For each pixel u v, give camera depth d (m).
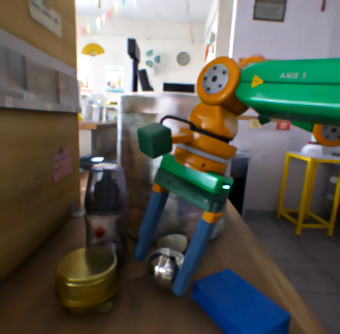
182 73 5.438
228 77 0.236
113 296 0.293
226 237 0.460
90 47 5.300
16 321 0.251
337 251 2.235
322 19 2.512
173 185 0.275
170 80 5.467
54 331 0.242
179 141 0.232
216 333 0.249
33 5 0.341
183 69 5.420
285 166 2.764
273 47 2.564
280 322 0.241
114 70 5.411
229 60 0.237
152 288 0.310
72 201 0.519
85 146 1.079
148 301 0.288
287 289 0.322
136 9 4.724
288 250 2.205
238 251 0.412
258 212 2.943
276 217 2.958
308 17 2.507
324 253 2.186
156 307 0.279
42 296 0.287
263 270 0.361
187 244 0.416
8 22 0.293
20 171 0.329
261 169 2.838
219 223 0.451
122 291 0.302
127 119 0.404
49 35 0.389
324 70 0.185
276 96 0.207
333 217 2.467
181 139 0.233
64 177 0.472
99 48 5.305
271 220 2.886
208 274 0.345
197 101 0.366
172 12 4.762
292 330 0.258
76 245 0.403
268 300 0.269
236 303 0.262
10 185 0.310
